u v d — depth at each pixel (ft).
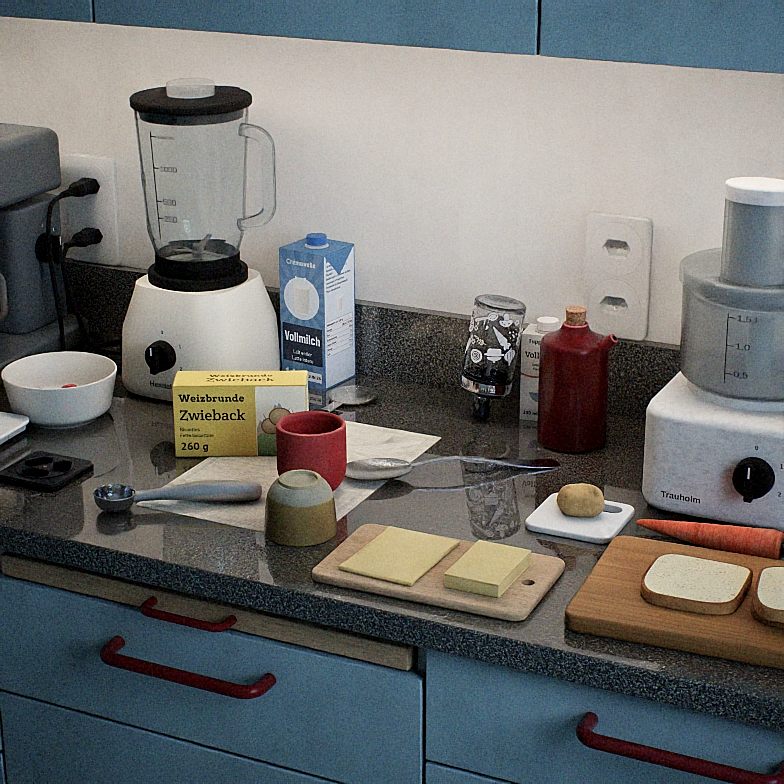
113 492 6.451
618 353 7.218
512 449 6.953
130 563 6.052
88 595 6.324
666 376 7.154
